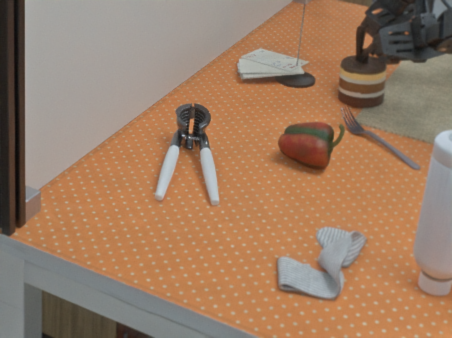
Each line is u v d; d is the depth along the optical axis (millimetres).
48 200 1378
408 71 1879
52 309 2136
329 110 1703
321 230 1325
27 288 1330
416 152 1564
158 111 1672
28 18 1268
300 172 1486
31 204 1320
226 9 1900
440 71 1885
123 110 1594
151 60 1644
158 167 1483
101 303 1248
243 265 1245
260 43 2001
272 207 1384
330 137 1492
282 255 1270
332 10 2219
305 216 1365
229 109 1691
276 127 1631
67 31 1367
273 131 1616
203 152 1465
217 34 1890
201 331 1157
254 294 1188
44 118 1369
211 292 1188
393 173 1494
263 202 1396
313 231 1328
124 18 1515
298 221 1351
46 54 1331
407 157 1532
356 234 1269
